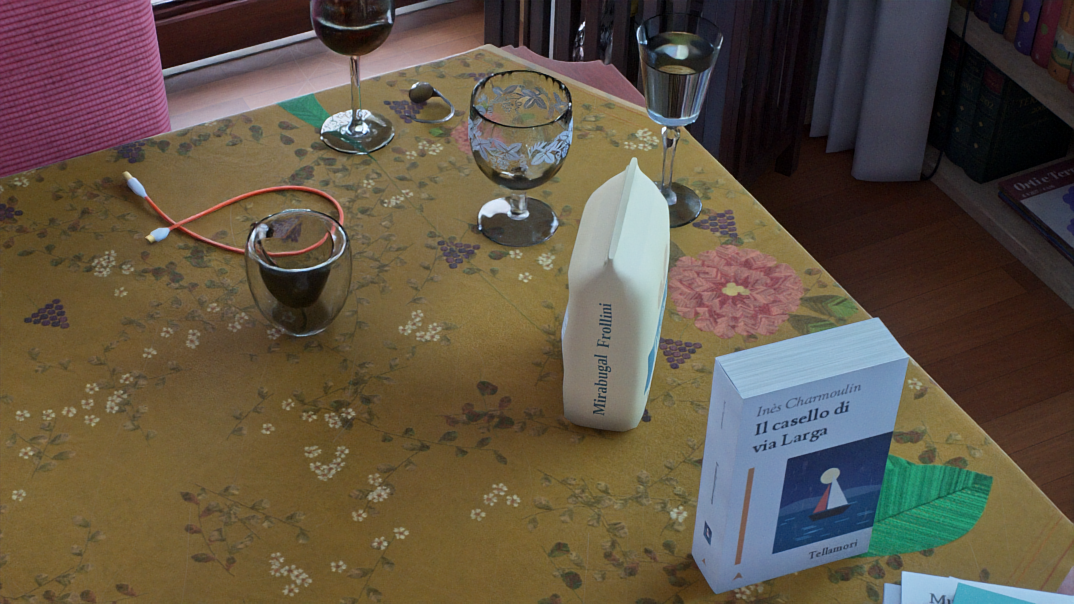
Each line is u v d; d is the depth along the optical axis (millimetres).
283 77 3431
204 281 1806
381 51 3492
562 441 1651
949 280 3023
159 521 1582
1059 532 1574
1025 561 1552
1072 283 2972
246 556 1554
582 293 1559
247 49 3491
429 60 3471
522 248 1843
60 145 2056
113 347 1738
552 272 1817
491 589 1529
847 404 1428
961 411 1677
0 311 1774
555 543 1565
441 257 1833
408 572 1542
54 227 1865
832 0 3094
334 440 1651
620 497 1603
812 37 3042
